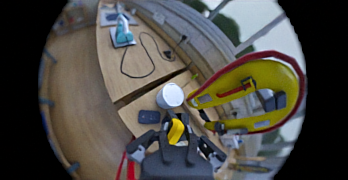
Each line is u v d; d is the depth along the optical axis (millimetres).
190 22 363
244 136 394
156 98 302
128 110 224
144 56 374
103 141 471
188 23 376
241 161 472
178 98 268
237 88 145
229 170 311
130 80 276
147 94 295
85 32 627
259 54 75
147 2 421
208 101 268
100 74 780
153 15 496
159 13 446
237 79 153
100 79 760
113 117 705
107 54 244
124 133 697
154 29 586
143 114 240
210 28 330
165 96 243
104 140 487
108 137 541
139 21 549
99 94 688
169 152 52
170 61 481
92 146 333
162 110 301
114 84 228
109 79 221
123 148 583
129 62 305
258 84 105
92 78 672
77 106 395
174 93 268
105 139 502
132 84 274
